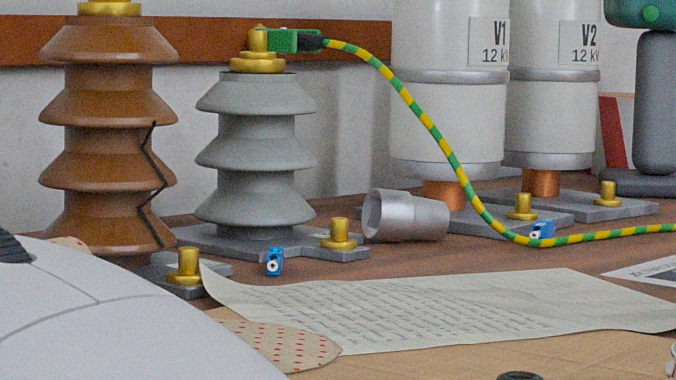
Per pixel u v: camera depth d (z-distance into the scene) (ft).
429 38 2.728
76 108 2.073
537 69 2.992
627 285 2.219
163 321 0.735
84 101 2.078
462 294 2.103
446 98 2.735
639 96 3.368
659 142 3.347
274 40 2.862
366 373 1.578
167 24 2.769
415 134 2.767
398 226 2.528
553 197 3.109
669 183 3.324
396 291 2.042
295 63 3.111
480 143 2.765
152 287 0.785
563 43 2.983
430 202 2.577
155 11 2.791
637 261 2.447
